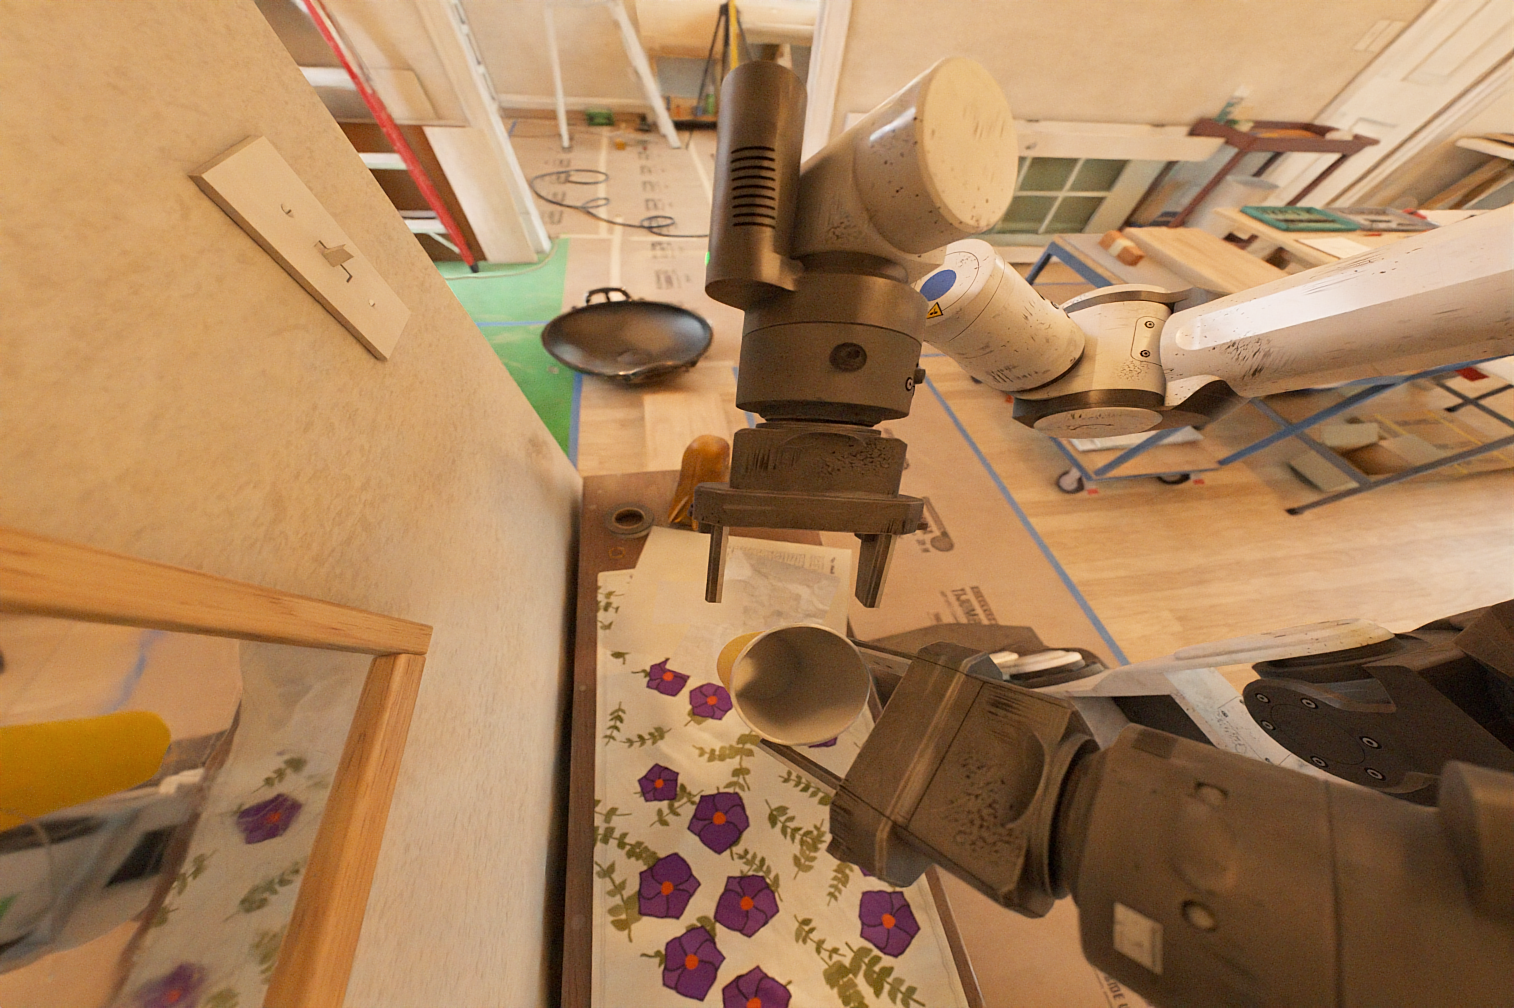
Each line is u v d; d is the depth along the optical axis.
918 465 1.749
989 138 0.161
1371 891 0.091
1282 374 0.259
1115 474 1.525
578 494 0.696
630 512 0.620
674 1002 0.343
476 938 0.283
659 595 0.550
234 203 0.193
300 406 0.217
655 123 4.545
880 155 0.154
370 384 0.269
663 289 2.478
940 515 1.600
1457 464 1.893
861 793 0.167
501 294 2.343
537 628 0.456
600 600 0.542
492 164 2.160
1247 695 0.386
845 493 0.213
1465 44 2.587
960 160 0.155
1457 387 2.340
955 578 1.442
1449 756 0.275
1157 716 0.506
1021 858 0.132
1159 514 1.666
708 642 0.516
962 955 0.369
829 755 0.454
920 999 0.352
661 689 0.483
